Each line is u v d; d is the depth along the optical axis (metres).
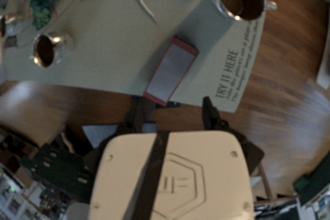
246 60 0.251
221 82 0.291
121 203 0.065
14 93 1.629
